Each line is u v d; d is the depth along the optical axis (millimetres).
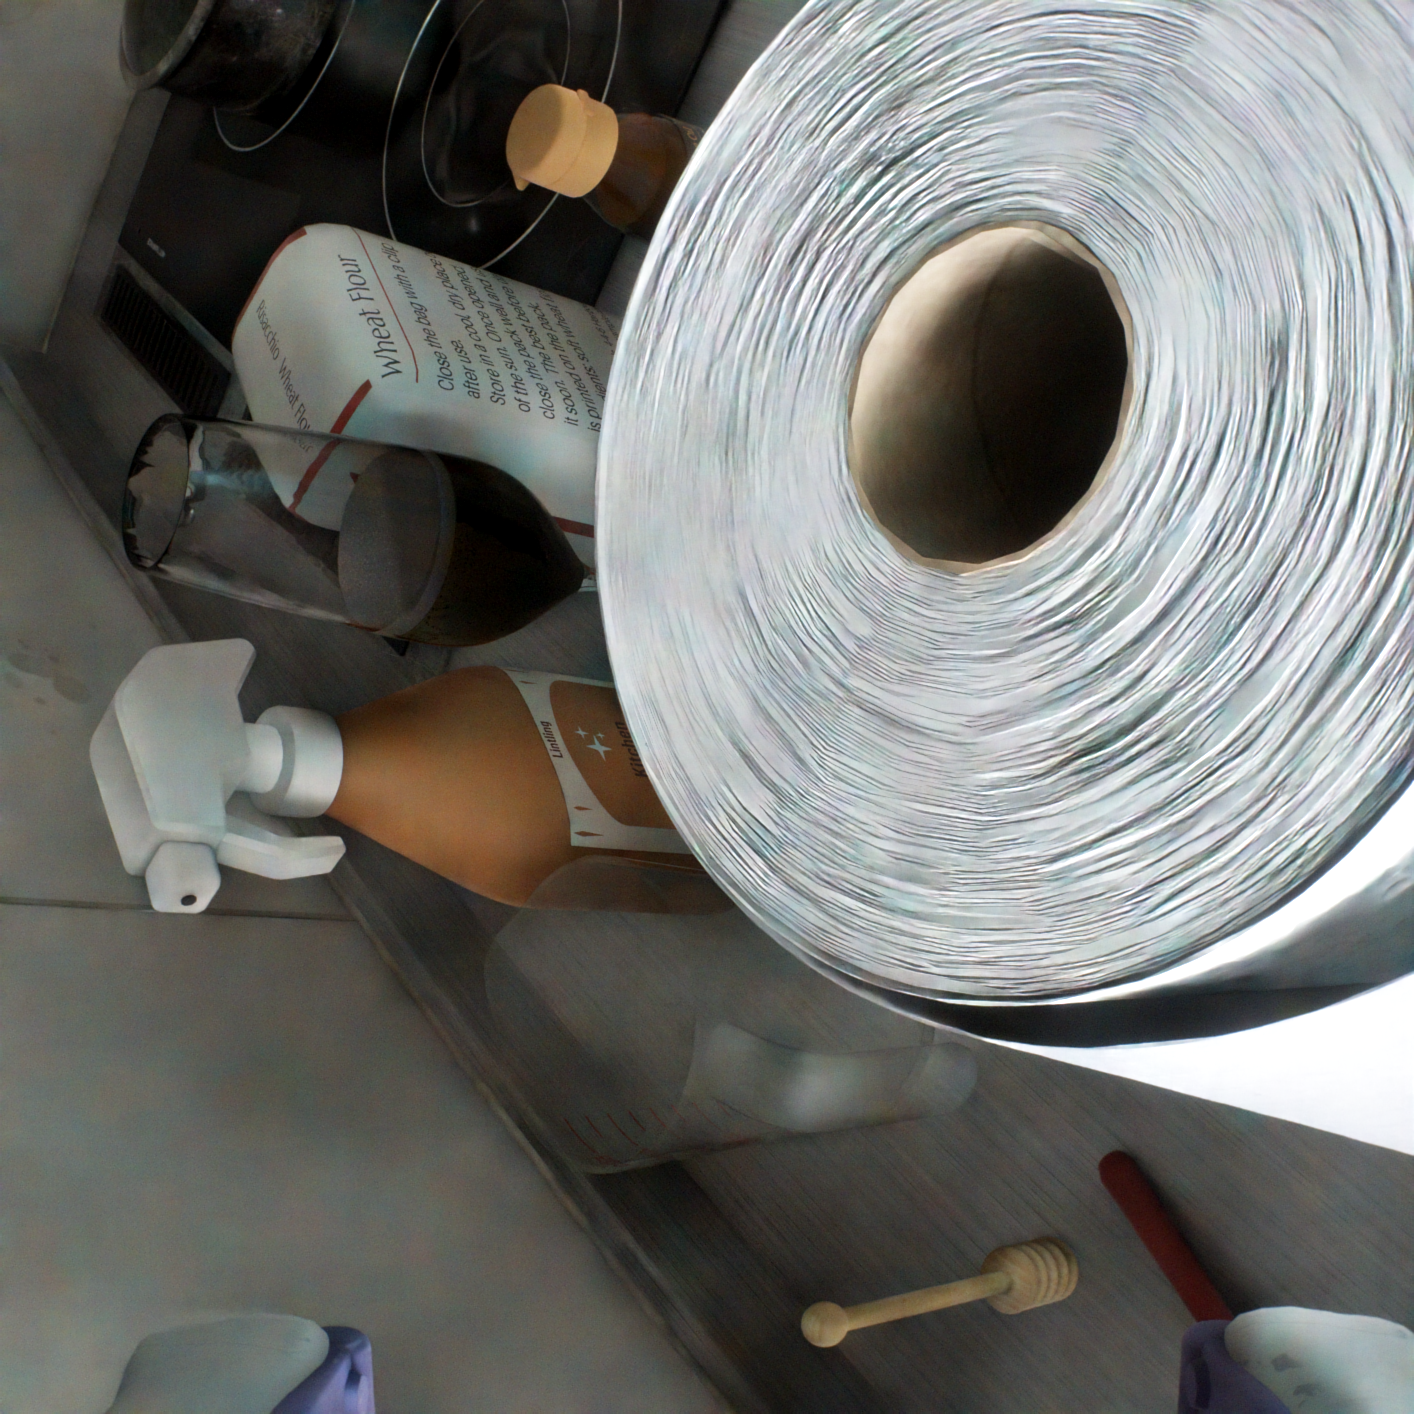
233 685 493
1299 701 157
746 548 218
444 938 693
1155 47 178
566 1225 567
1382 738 150
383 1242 516
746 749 214
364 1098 585
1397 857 159
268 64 942
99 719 764
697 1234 572
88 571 923
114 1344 423
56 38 1137
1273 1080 184
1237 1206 442
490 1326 500
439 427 505
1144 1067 183
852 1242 544
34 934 583
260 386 528
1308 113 162
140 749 451
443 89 830
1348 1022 162
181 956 616
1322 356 159
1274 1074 181
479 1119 605
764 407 219
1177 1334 449
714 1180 596
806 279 216
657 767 228
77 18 1138
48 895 611
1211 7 173
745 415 222
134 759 449
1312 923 165
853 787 199
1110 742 174
